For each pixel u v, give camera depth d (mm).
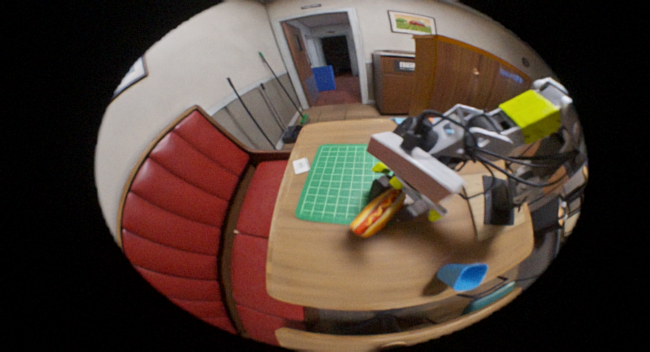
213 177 547
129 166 153
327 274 212
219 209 534
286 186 381
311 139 510
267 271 215
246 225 575
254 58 866
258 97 1132
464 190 294
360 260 230
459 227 238
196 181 458
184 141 412
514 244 138
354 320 335
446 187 85
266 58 1050
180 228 296
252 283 340
